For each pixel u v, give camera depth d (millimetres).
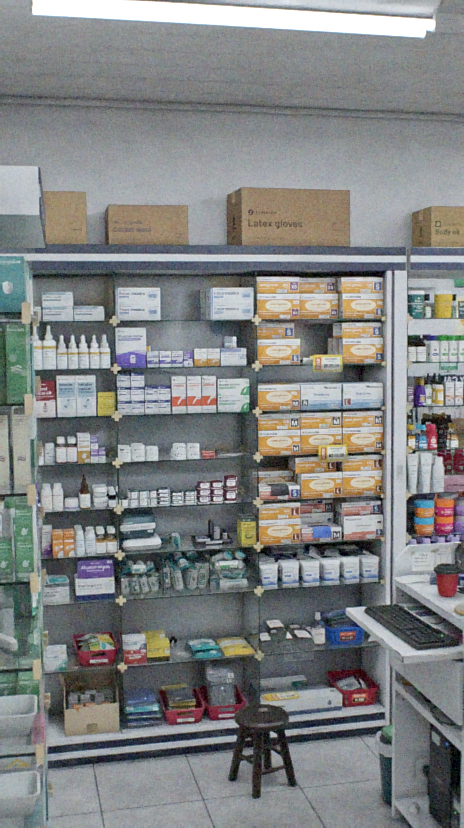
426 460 4426
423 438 4400
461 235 4380
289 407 4248
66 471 4353
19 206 2073
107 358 4063
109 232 4034
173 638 4470
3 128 4185
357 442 4334
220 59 3632
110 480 4400
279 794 3877
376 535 4390
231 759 4200
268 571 4298
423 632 3163
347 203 4240
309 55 3591
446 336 4394
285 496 4283
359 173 4553
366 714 4425
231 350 4174
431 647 3067
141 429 4411
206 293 4225
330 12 2918
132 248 4003
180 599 4520
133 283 4346
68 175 4263
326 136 4503
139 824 3650
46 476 4335
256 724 3851
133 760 4200
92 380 4054
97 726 4190
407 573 3591
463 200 4679
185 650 4546
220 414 4486
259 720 3883
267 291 4183
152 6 2771
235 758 3977
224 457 4507
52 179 4249
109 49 3484
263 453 4241
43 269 3932
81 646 4382
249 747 4320
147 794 3888
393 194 4599
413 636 3124
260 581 4347
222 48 3489
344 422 4313
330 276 4544
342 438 4323
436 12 2956
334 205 4226
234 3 2837
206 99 4265
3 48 3452
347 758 4196
